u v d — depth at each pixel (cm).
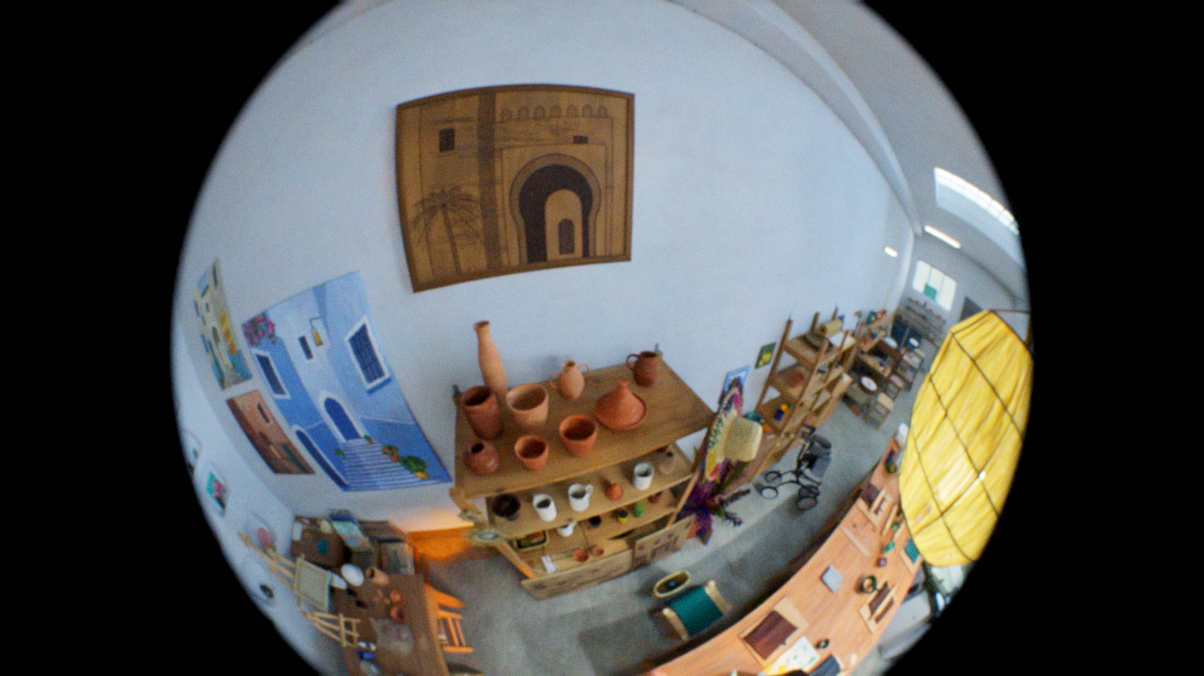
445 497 137.4
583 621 133.7
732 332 156.3
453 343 96.6
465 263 83.0
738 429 90.8
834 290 196.4
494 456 75.5
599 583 161.6
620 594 155.5
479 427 83.9
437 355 96.0
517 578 163.0
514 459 83.1
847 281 203.7
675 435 93.0
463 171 67.2
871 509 110.5
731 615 124.4
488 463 73.0
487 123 61.4
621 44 57.0
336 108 30.9
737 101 81.8
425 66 40.0
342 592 59.5
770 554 166.6
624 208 94.1
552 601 148.0
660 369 128.1
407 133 51.7
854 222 164.1
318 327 65.1
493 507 91.6
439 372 99.7
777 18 32.5
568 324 112.3
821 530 163.5
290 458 74.5
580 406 106.5
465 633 106.7
